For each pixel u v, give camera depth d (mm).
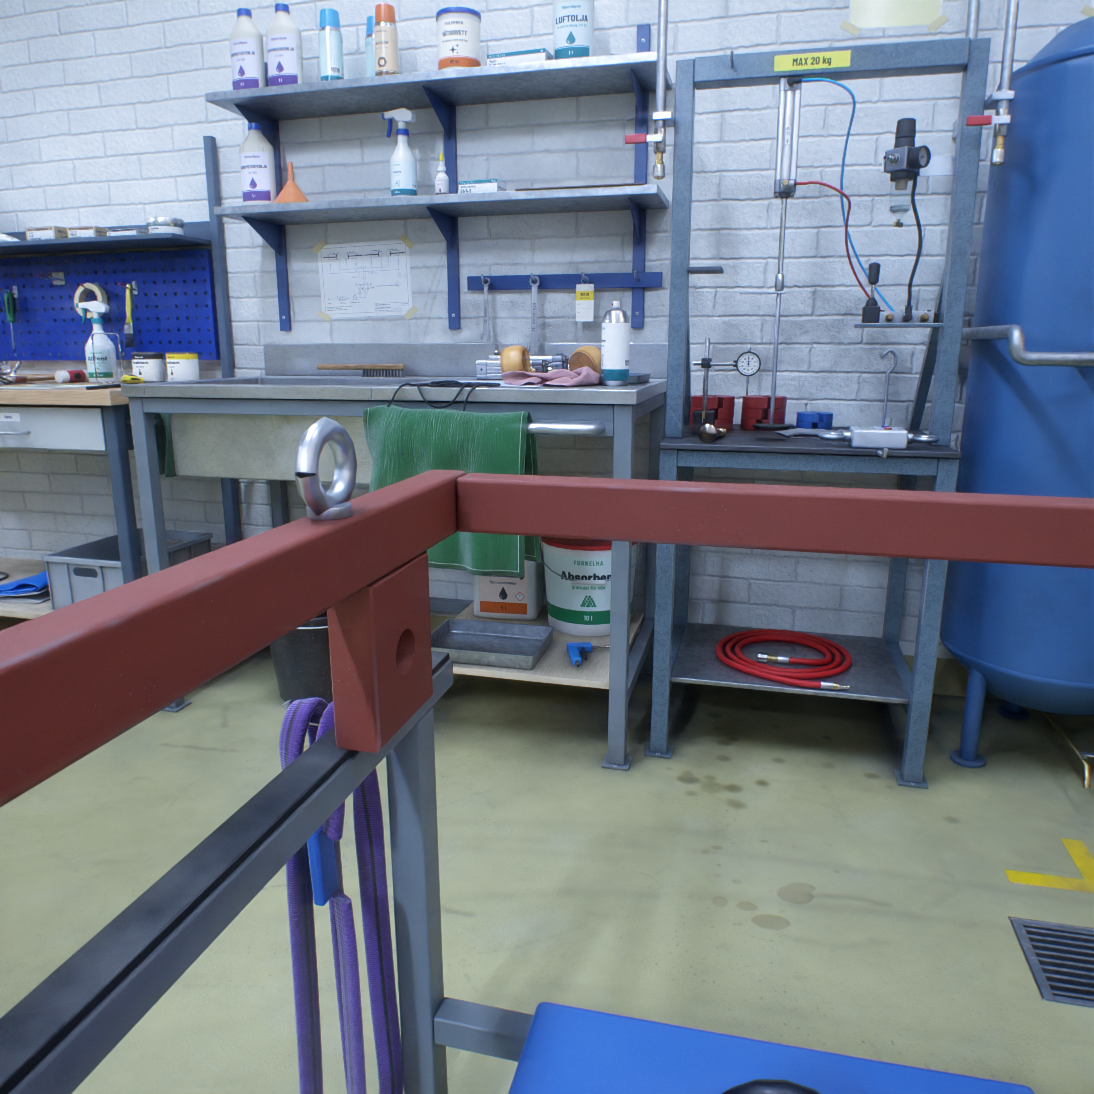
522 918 1430
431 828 884
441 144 2364
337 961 895
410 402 1878
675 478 1846
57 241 2502
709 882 1526
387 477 1820
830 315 2205
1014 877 1531
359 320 2546
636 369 2350
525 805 1786
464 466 1784
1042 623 1748
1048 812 1747
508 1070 1125
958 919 1420
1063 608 1720
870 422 2239
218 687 2402
